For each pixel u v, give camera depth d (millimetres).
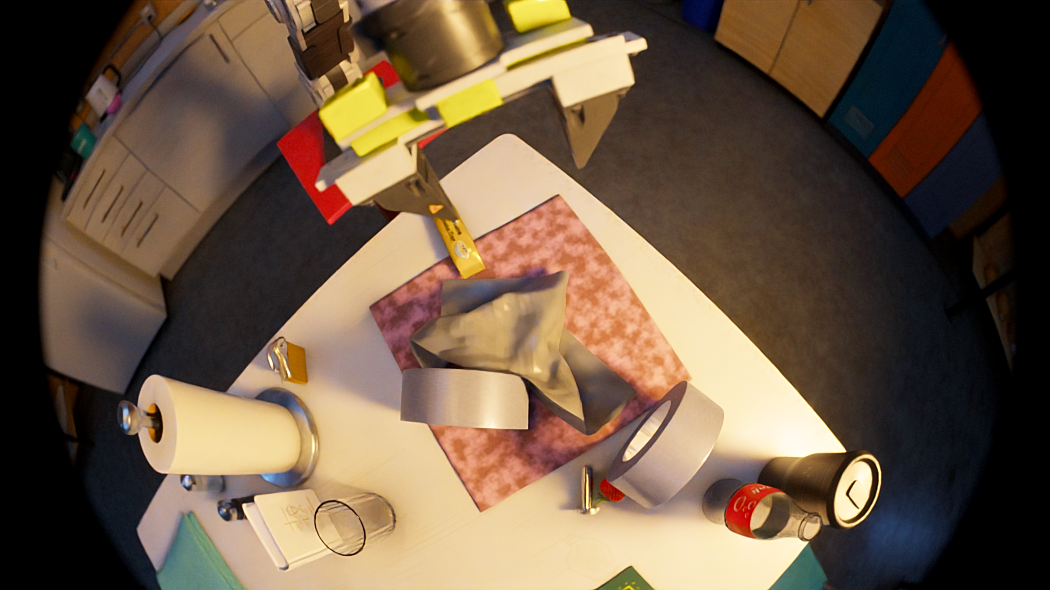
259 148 1413
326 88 439
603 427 437
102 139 624
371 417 457
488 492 419
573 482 420
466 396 334
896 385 1049
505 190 550
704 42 1695
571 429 439
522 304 436
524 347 412
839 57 1077
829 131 1452
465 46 155
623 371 457
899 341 1107
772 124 1483
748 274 1256
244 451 320
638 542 388
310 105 1480
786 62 1362
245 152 1361
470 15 147
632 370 457
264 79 1184
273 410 411
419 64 157
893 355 1093
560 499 414
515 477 424
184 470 233
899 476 912
